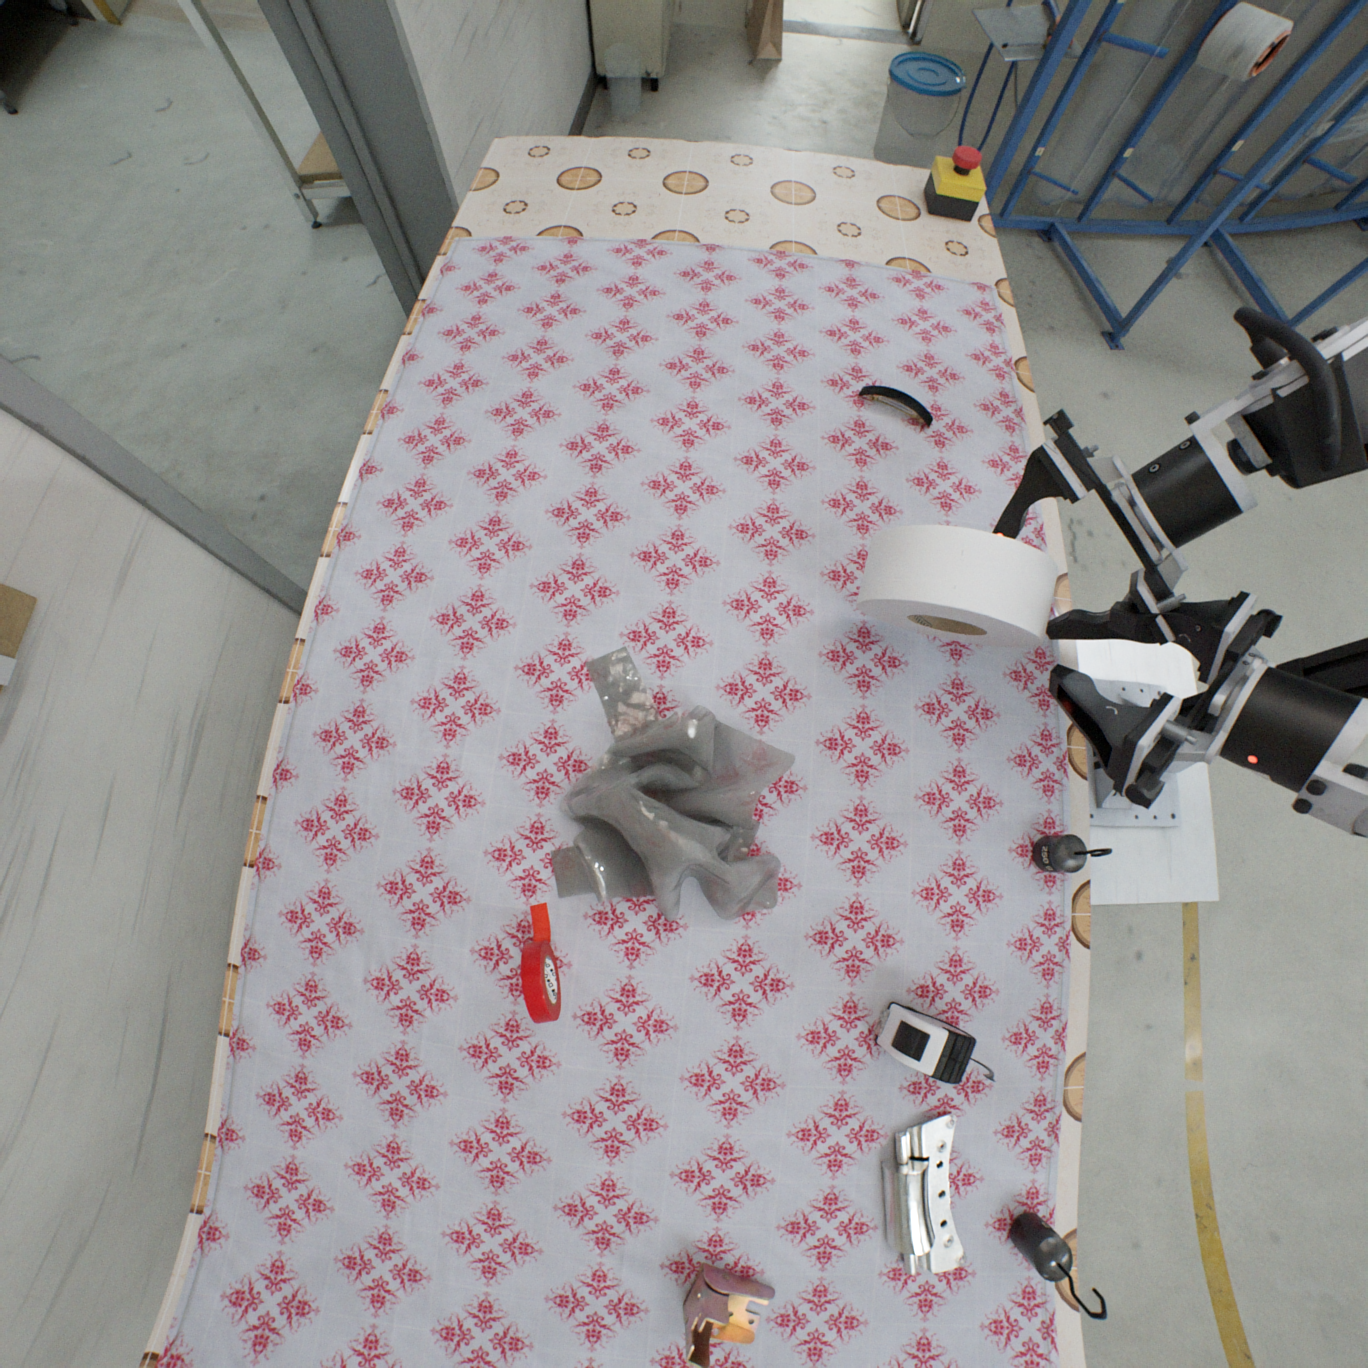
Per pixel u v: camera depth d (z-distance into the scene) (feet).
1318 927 3.676
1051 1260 1.153
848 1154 1.356
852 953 1.504
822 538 1.838
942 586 1.172
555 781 1.622
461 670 1.706
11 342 5.187
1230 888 3.769
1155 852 2.359
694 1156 1.355
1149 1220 3.147
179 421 4.845
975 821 1.602
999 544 1.137
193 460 4.710
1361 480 4.880
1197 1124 3.308
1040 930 1.516
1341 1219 3.164
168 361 5.077
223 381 4.974
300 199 5.261
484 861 1.559
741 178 2.383
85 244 5.630
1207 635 0.961
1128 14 6.523
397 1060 1.406
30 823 1.344
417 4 2.629
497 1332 1.209
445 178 3.216
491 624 1.746
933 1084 1.405
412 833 1.575
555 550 1.815
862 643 1.743
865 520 1.860
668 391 1.994
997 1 6.490
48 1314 1.471
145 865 1.760
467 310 2.112
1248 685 0.800
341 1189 1.299
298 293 5.304
